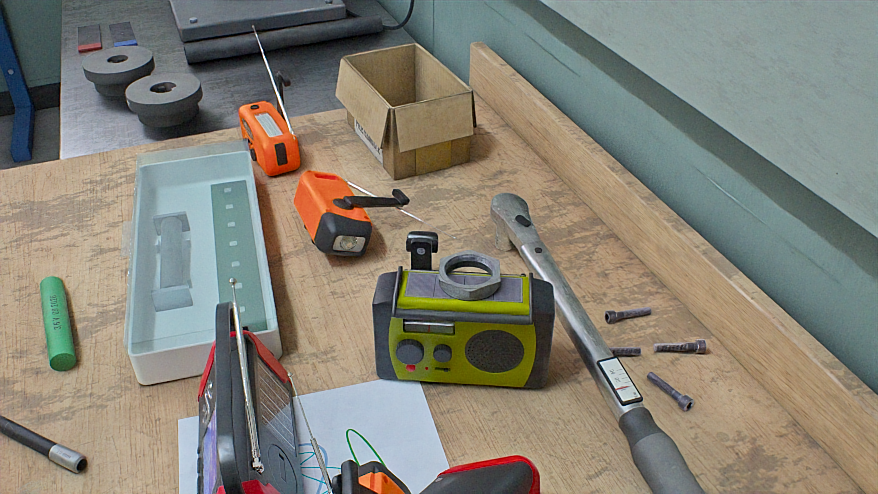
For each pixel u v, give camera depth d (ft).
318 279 2.624
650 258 2.643
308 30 4.530
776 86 1.907
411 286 2.110
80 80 4.198
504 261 2.707
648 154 2.704
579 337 2.203
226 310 1.955
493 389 2.226
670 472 1.851
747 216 2.290
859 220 1.756
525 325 2.072
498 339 2.155
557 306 2.306
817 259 2.062
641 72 2.631
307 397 2.195
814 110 1.810
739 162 2.269
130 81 3.996
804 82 1.819
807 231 2.074
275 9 4.798
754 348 2.226
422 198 3.026
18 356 2.320
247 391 1.736
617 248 2.769
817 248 2.053
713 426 2.116
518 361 2.153
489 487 1.532
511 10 3.451
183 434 2.085
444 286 2.064
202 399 2.089
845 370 1.974
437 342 2.133
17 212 2.941
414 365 2.191
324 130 3.468
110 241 2.793
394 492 1.738
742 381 2.251
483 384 2.217
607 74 2.834
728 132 2.285
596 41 2.853
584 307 2.513
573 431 2.103
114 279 2.619
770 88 1.927
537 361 2.145
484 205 2.988
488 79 3.598
